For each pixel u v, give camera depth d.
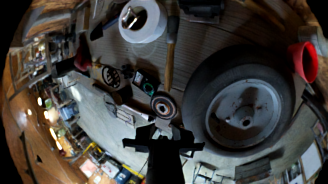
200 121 0.270
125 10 0.231
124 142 0.183
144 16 0.275
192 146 0.205
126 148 2.998
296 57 0.098
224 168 1.737
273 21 0.117
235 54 0.172
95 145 5.050
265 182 1.499
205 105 0.246
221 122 0.289
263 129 0.229
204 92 0.228
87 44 0.432
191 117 0.274
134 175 4.153
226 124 0.286
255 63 0.154
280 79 0.135
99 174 3.996
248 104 0.230
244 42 0.206
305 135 0.601
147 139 0.197
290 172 0.905
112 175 3.758
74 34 0.429
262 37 0.172
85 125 4.377
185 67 0.309
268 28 0.148
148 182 0.102
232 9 0.174
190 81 0.250
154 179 0.102
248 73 0.171
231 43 0.224
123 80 0.434
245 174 1.266
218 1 0.090
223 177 1.851
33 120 1.525
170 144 0.169
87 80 0.580
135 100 0.459
